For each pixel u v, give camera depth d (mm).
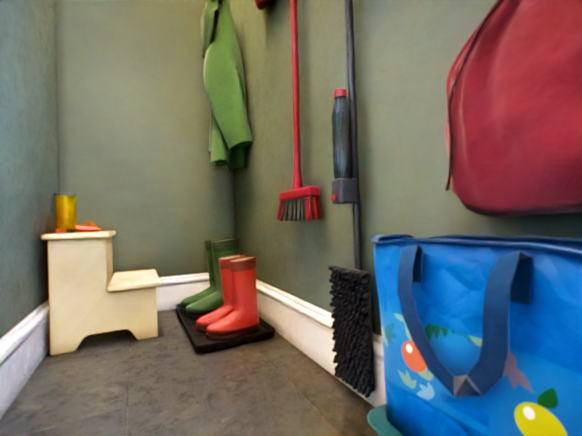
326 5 888
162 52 1594
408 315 408
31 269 997
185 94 1644
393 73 666
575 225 395
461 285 373
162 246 1585
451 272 385
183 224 1633
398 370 460
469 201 458
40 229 1100
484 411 353
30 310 978
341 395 768
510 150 396
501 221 476
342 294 760
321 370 898
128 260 1513
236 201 1726
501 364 312
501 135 402
